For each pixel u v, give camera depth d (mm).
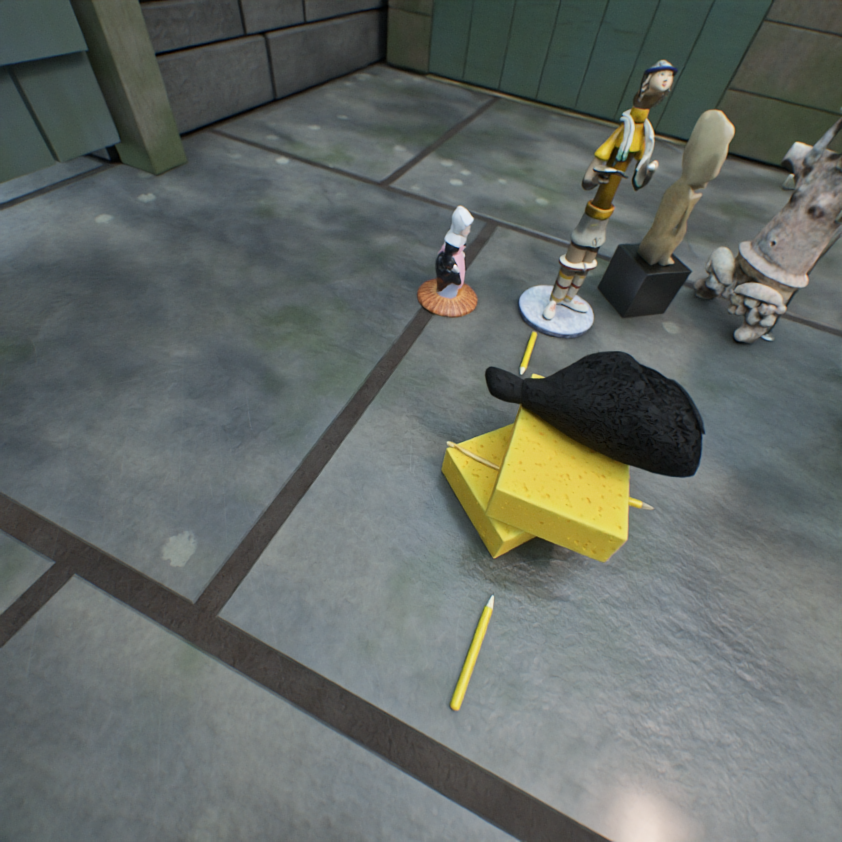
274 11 950
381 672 318
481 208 810
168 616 327
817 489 473
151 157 727
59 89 605
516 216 805
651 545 408
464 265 580
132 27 628
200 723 288
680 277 600
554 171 965
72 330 498
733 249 819
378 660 323
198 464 408
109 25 601
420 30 1254
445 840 265
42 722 279
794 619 378
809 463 496
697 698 330
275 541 370
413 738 297
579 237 521
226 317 542
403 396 491
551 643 343
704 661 348
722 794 295
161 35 758
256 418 449
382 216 748
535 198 864
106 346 489
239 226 677
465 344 560
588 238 518
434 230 738
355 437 448
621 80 1149
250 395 468
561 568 383
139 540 358
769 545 422
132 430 424
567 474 343
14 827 249
